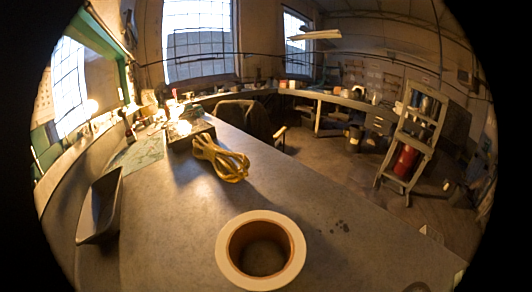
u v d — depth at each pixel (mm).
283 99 4413
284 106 4374
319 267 144
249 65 2968
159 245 161
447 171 1050
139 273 95
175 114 1114
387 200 1101
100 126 364
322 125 3037
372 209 218
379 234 163
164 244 166
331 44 3591
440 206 618
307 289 116
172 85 2194
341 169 1698
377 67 3185
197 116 701
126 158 433
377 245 146
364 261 130
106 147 434
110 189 243
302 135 2683
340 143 2358
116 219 149
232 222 156
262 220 159
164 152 469
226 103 955
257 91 2503
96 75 736
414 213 798
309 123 2888
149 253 139
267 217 163
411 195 1029
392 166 1561
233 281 90
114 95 1241
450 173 953
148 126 885
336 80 4899
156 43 1425
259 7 2163
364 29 2666
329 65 4494
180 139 440
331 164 1812
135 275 87
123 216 188
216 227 217
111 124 512
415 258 78
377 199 1154
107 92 1093
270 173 352
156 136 639
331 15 3246
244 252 178
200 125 573
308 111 2452
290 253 130
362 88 1884
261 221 161
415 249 94
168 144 449
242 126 958
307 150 2170
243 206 263
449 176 910
